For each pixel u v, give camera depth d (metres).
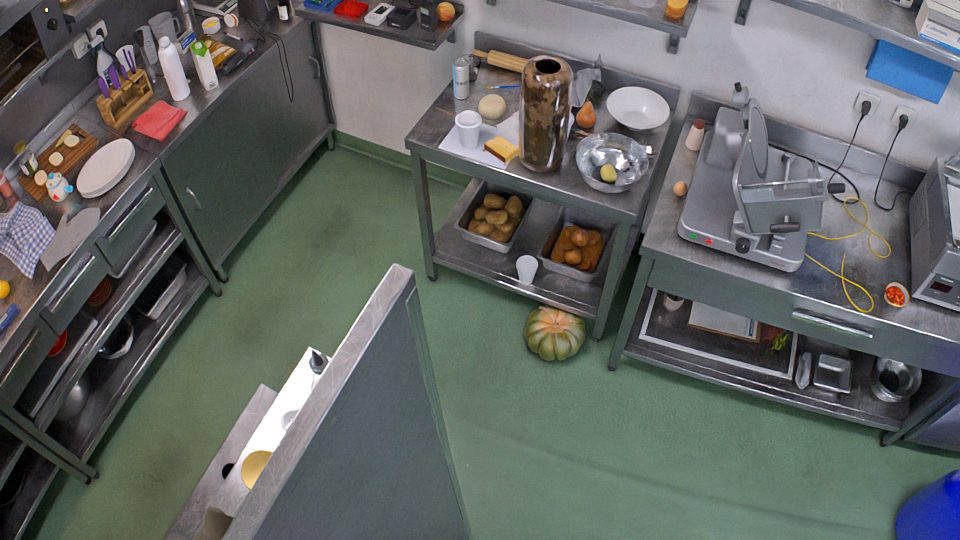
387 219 3.066
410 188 3.219
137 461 1.999
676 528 2.088
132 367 2.144
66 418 1.878
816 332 1.948
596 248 2.758
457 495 1.422
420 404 0.912
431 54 2.718
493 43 2.521
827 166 2.252
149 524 1.815
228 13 2.712
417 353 0.833
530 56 2.499
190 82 2.337
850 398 2.287
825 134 2.237
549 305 2.645
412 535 1.103
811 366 2.398
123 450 2.016
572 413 2.430
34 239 1.654
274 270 2.789
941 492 1.806
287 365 2.455
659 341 2.460
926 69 1.813
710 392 2.520
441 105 2.345
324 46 2.933
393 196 3.173
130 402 2.184
